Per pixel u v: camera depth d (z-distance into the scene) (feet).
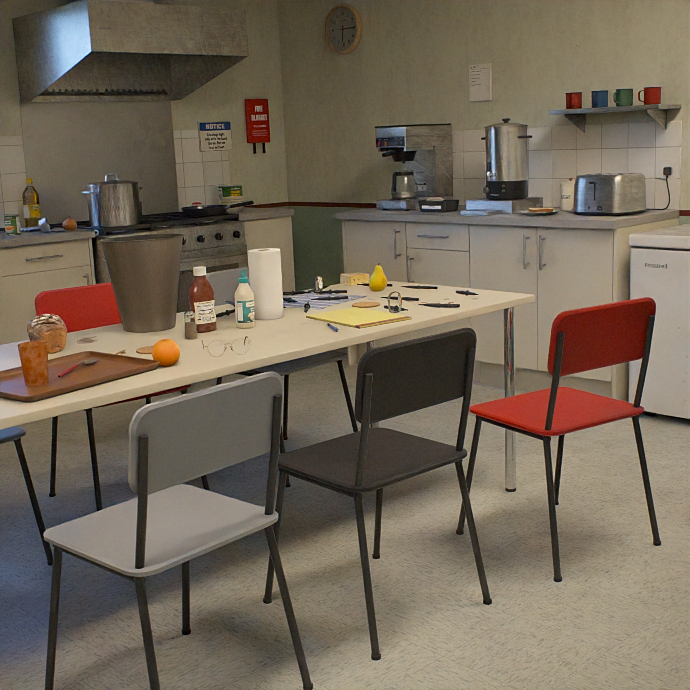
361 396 8.150
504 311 11.896
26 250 16.624
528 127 17.941
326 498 12.377
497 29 18.075
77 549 7.339
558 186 17.702
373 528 11.358
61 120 18.831
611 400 10.703
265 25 21.937
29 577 10.430
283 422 14.800
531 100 17.821
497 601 9.448
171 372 8.618
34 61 17.603
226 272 13.627
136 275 10.342
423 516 11.651
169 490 8.504
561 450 11.534
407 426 15.302
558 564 9.795
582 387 16.069
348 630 9.017
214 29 17.864
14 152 18.244
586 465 13.162
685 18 15.537
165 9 17.113
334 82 21.253
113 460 14.256
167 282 10.514
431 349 8.567
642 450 10.454
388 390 8.348
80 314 12.641
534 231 15.959
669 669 8.115
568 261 15.599
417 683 8.087
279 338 9.903
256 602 9.648
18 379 8.546
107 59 19.206
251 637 8.965
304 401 17.038
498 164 17.013
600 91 16.277
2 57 17.899
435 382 8.725
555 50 17.295
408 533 11.170
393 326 10.268
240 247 19.075
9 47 17.968
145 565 6.992
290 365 13.059
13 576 10.470
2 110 18.016
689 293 14.210
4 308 16.471
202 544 7.320
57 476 13.655
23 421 7.474
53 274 17.017
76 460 14.328
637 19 16.112
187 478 7.084
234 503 8.130
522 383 16.920
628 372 15.600
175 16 17.268
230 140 21.566
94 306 12.753
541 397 10.950
